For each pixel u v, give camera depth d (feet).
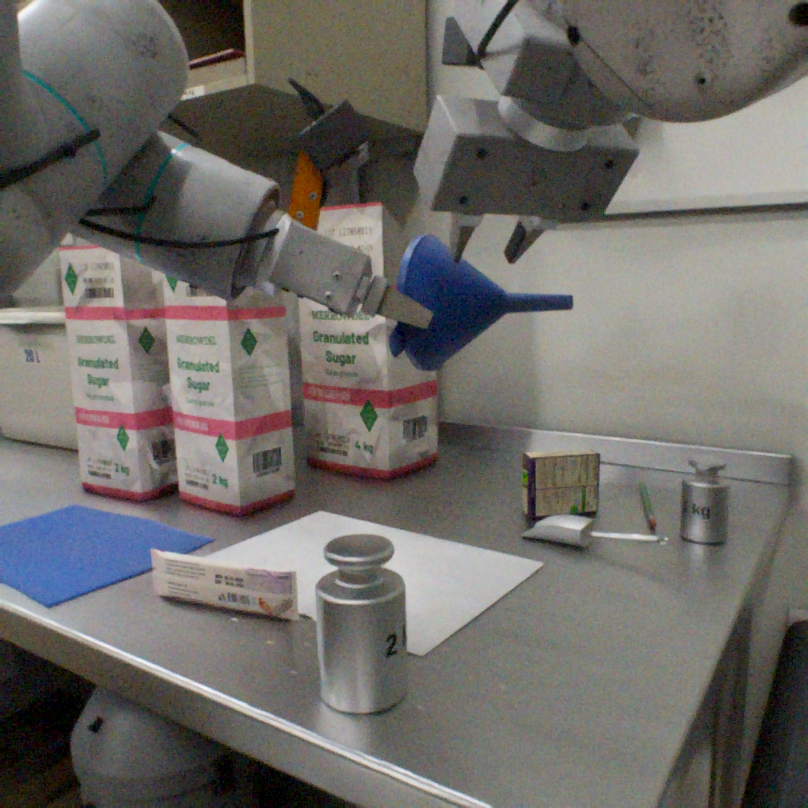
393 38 3.402
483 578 2.198
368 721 1.505
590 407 3.598
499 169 1.522
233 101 2.949
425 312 1.826
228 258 1.681
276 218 1.752
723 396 3.249
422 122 3.670
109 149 1.406
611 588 2.116
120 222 1.675
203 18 3.302
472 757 1.384
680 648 1.768
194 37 3.269
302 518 2.784
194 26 3.264
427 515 2.800
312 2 2.915
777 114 2.906
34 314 3.783
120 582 2.230
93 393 3.062
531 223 1.749
